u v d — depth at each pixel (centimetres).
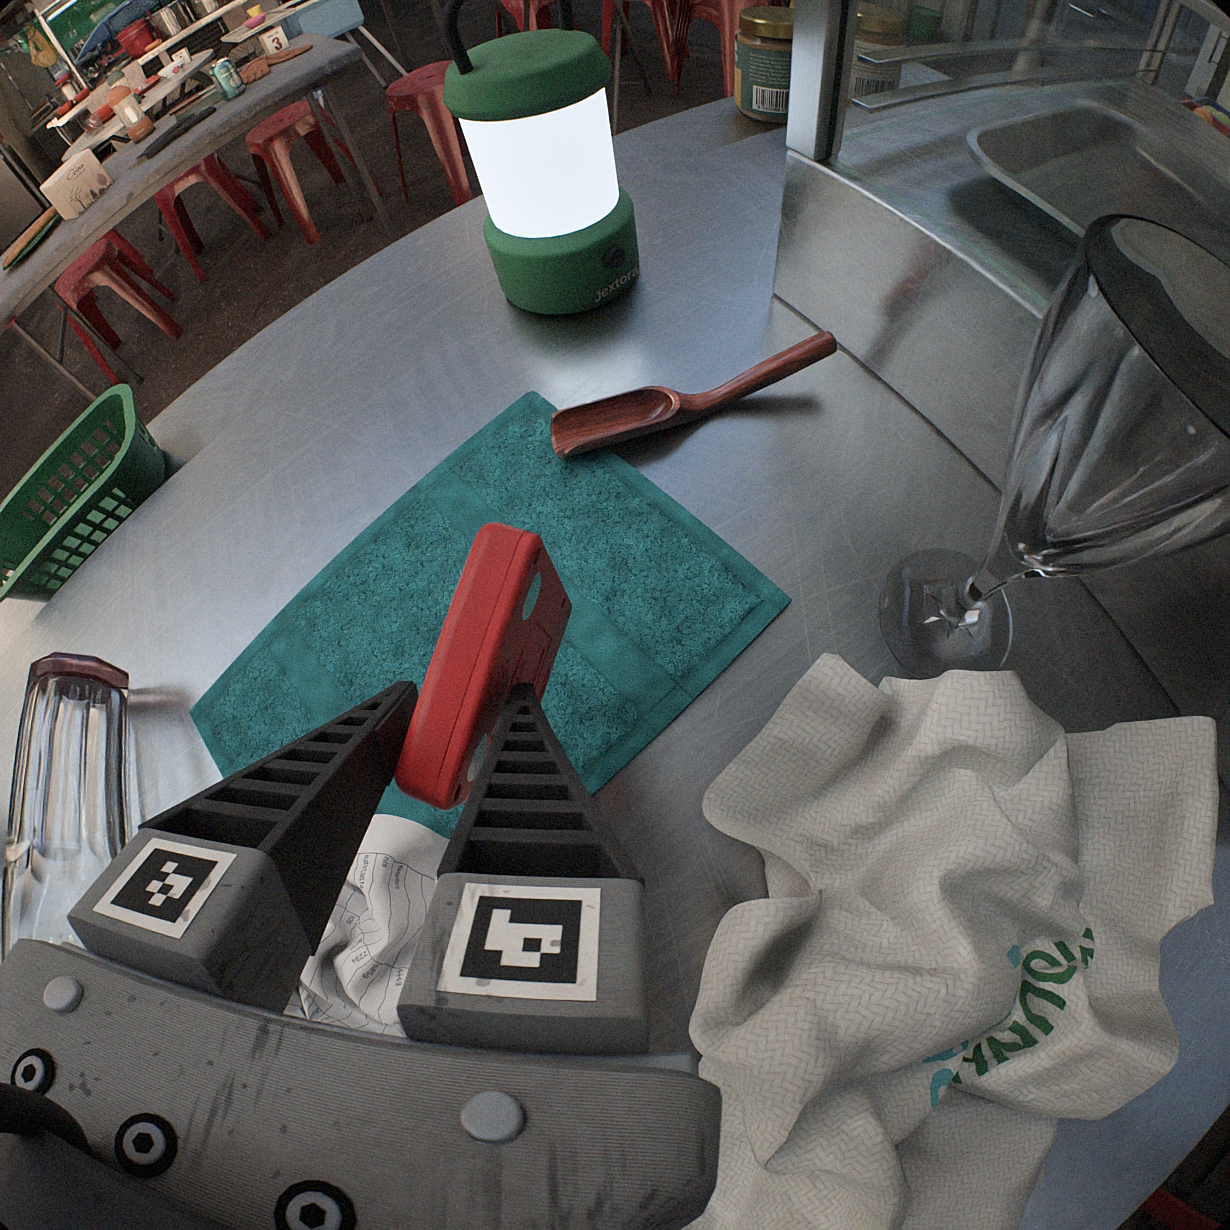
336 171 187.6
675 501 27.7
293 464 32.0
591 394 30.9
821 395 29.4
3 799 27.3
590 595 26.6
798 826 22.5
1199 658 19.0
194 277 187.5
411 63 244.5
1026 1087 13.5
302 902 8.5
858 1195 12.0
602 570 26.9
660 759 24.3
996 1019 14.5
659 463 29.0
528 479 29.0
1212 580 16.7
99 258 133.1
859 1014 13.6
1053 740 17.4
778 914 15.5
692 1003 20.9
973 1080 14.7
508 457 29.6
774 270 32.9
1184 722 16.2
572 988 5.9
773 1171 12.6
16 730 28.9
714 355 30.9
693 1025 15.0
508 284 31.9
